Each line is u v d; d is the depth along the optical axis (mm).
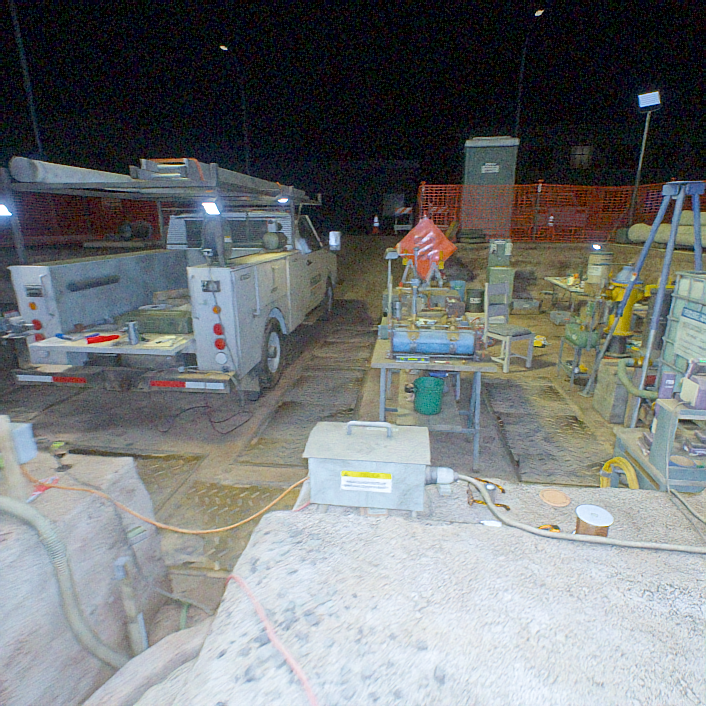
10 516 1350
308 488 1641
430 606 947
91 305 4334
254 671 812
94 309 4377
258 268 4245
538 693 783
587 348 4677
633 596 973
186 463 3445
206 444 3746
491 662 837
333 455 1339
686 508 1519
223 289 3671
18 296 3922
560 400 4619
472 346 3092
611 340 4675
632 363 3829
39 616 1347
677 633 884
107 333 3981
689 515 1483
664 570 1046
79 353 4195
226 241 3804
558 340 6943
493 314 5705
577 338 4745
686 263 6232
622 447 2093
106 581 1653
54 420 4214
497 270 8606
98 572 1614
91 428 4044
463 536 1138
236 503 2953
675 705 745
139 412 4382
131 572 1797
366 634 888
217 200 3416
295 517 1223
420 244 9027
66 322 4024
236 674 811
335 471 1371
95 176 4205
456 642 877
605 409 4174
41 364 4058
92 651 1453
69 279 4043
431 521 1194
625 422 4010
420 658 848
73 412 4390
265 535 1164
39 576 1344
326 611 935
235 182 4234
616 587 993
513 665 828
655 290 3844
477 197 9918
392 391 4894
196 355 4212
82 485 1667
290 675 810
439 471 1418
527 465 3396
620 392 3988
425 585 993
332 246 7383
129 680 1328
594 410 4384
